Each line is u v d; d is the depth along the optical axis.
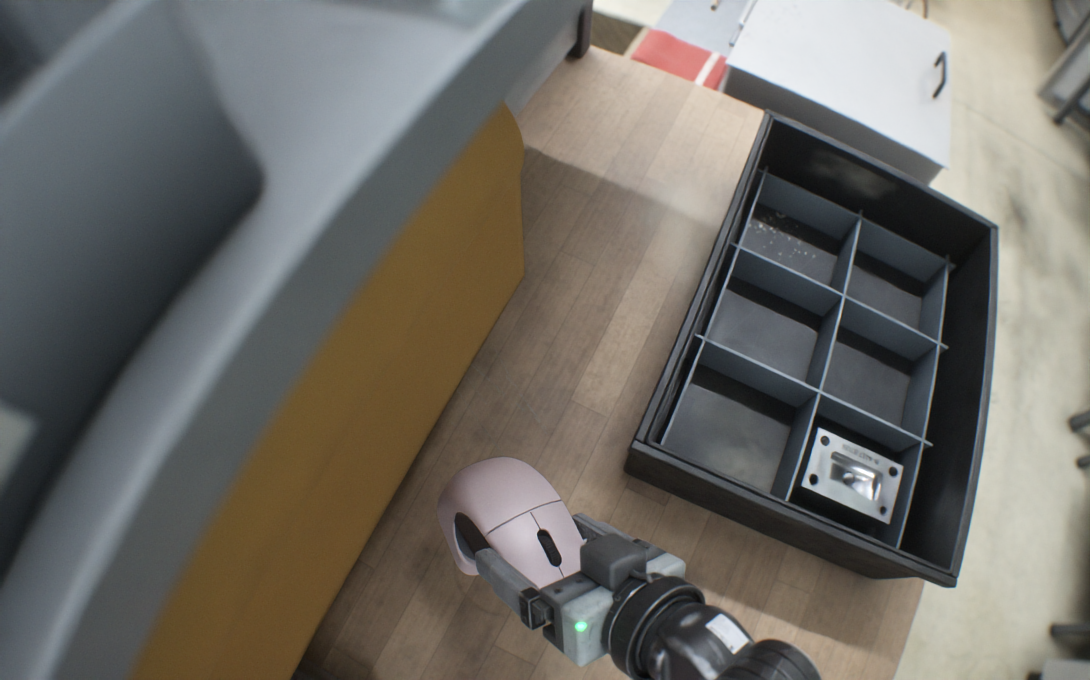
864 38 0.803
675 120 0.703
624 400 0.548
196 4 0.135
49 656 0.057
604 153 0.675
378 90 0.116
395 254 0.258
